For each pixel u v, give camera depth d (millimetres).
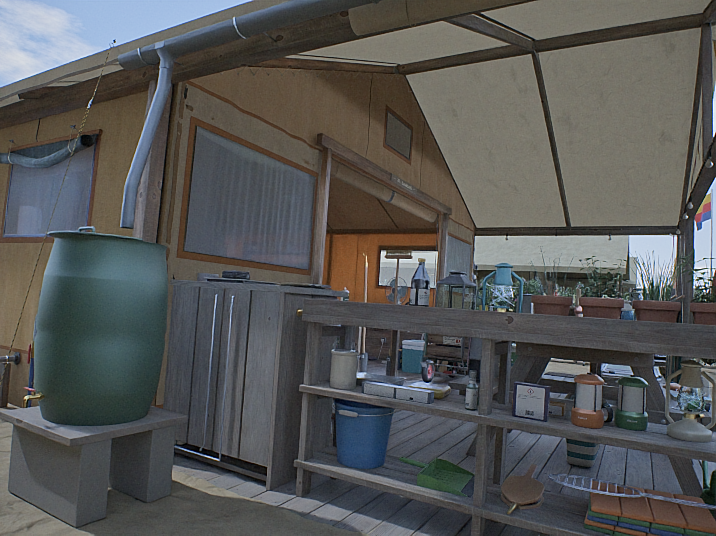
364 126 4570
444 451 2985
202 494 2103
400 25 1864
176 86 2744
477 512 1757
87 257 1844
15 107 3432
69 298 1815
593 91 4936
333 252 8817
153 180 2629
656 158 5508
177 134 2740
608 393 3268
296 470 2362
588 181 6165
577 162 5920
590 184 6204
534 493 1821
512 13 3144
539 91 5001
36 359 1859
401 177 5300
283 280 3588
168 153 2715
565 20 3618
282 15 1909
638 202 6265
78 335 1804
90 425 1839
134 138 2873
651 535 1523
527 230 7235
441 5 1735
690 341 1488
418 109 5637
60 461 1771
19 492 1893
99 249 1860
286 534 1799
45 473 1813
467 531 1914
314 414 2218
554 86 5024
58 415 1820
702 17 3901
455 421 3797
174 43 2203
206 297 2493
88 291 1823
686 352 1491
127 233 2818
